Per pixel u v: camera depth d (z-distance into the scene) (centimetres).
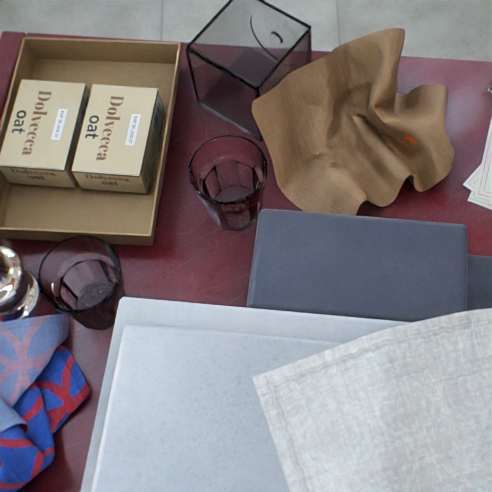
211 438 48.7
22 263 59.9
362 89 68.3
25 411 58.2
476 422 51.8
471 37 186.6
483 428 51.8
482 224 64.6
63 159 64.3
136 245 65.0
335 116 67.6
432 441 50.0
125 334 51.7
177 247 64.7
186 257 64.4
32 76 71.5
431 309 53.8
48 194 66.9
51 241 65.4
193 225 65.5
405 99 68.9
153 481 47.8
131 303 54.0
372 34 65.0
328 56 65.8
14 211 66.3
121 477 48.0
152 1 194.6
